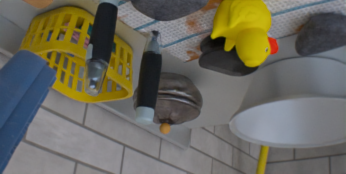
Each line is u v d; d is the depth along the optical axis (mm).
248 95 641
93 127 744
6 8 601
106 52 488
